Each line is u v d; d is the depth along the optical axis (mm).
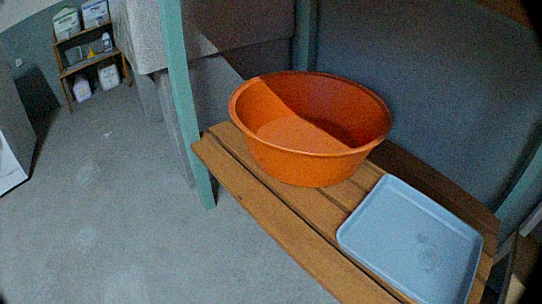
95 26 1403
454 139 504
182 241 728
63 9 1155
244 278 633
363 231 415
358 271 354
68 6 1253
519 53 253
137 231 746
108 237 712
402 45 533
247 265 667
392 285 316
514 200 320
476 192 475
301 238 418
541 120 247
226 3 597
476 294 251
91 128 1294
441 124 527
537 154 246
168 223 783
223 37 654
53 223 718
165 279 615
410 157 580
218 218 806
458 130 485
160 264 655
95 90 1810
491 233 346
